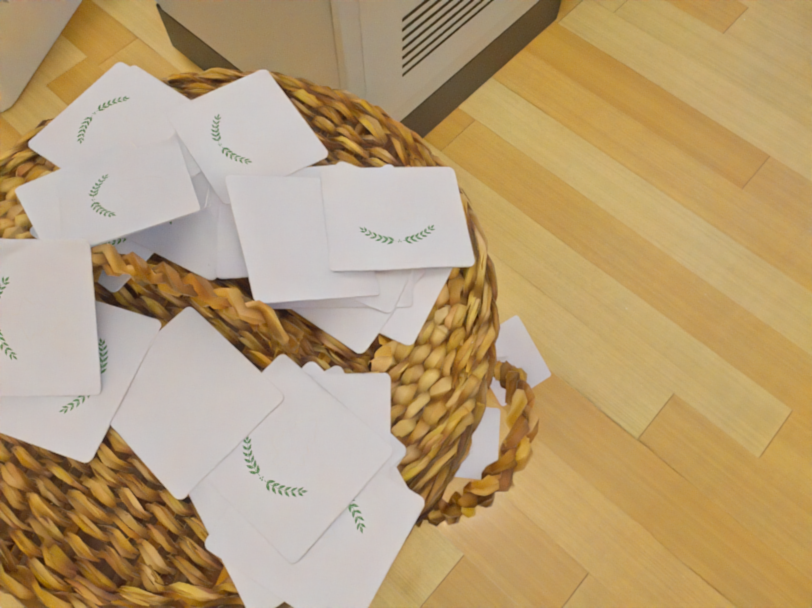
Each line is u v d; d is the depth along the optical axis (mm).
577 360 1026
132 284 496
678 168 1171
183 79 580
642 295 1071
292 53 959
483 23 1089
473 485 478
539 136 1201
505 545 917
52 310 448
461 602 888
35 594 412
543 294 1073
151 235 509
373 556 406
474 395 462
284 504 418
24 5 1190
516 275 1087
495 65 1233
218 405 449
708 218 1129
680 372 1018
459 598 890
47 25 1259
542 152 1186
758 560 907
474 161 1179
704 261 1095
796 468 958
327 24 837
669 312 1058
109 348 471
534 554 912
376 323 478
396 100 1033
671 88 1244
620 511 935
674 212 1134
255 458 433
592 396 1003
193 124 540
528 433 471
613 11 1325
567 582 898
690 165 1173
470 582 898
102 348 472
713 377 1014
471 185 1159
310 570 403
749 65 1266
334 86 938
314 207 495
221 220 511
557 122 1213
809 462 961
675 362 1024
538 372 1012
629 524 928
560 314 1058
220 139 535
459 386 464
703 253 1101
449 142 1197
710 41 1291
